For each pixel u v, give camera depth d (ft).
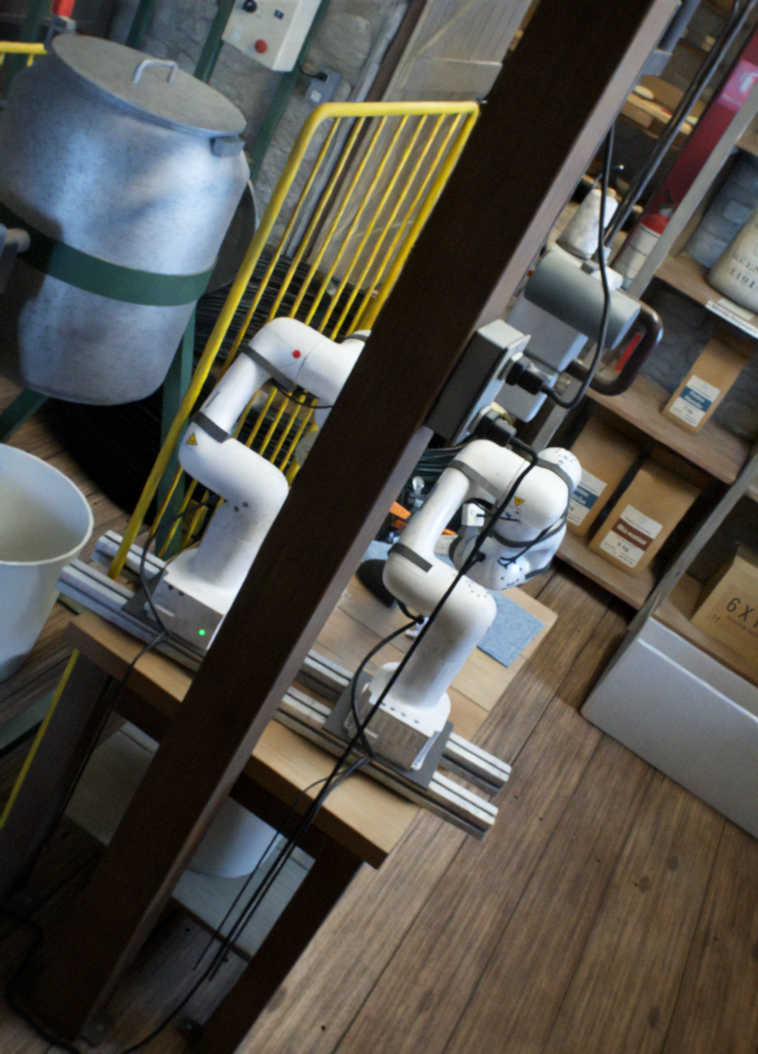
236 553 5.645
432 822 8.833
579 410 13.422
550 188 3.832
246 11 11.316
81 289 6.191
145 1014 6.535
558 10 3.645
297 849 7.146
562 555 12.682
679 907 9.306
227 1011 6.265
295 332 5.595
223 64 14.019
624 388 6.877
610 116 3.936
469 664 6.964
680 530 13.586
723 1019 8.508
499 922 8.307
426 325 4.146
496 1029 7.528
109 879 5.690
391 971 7.534
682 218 11.100
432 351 4.168
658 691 10.493
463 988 7.682
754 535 13.284
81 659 5.878
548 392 4.200
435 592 5.432
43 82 5.948
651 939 8.861
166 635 5.729
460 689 6.717
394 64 13.758
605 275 4.216
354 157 15.202
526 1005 7.798
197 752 5.206
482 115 3.841
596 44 3.633
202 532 10.136
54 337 6.329
